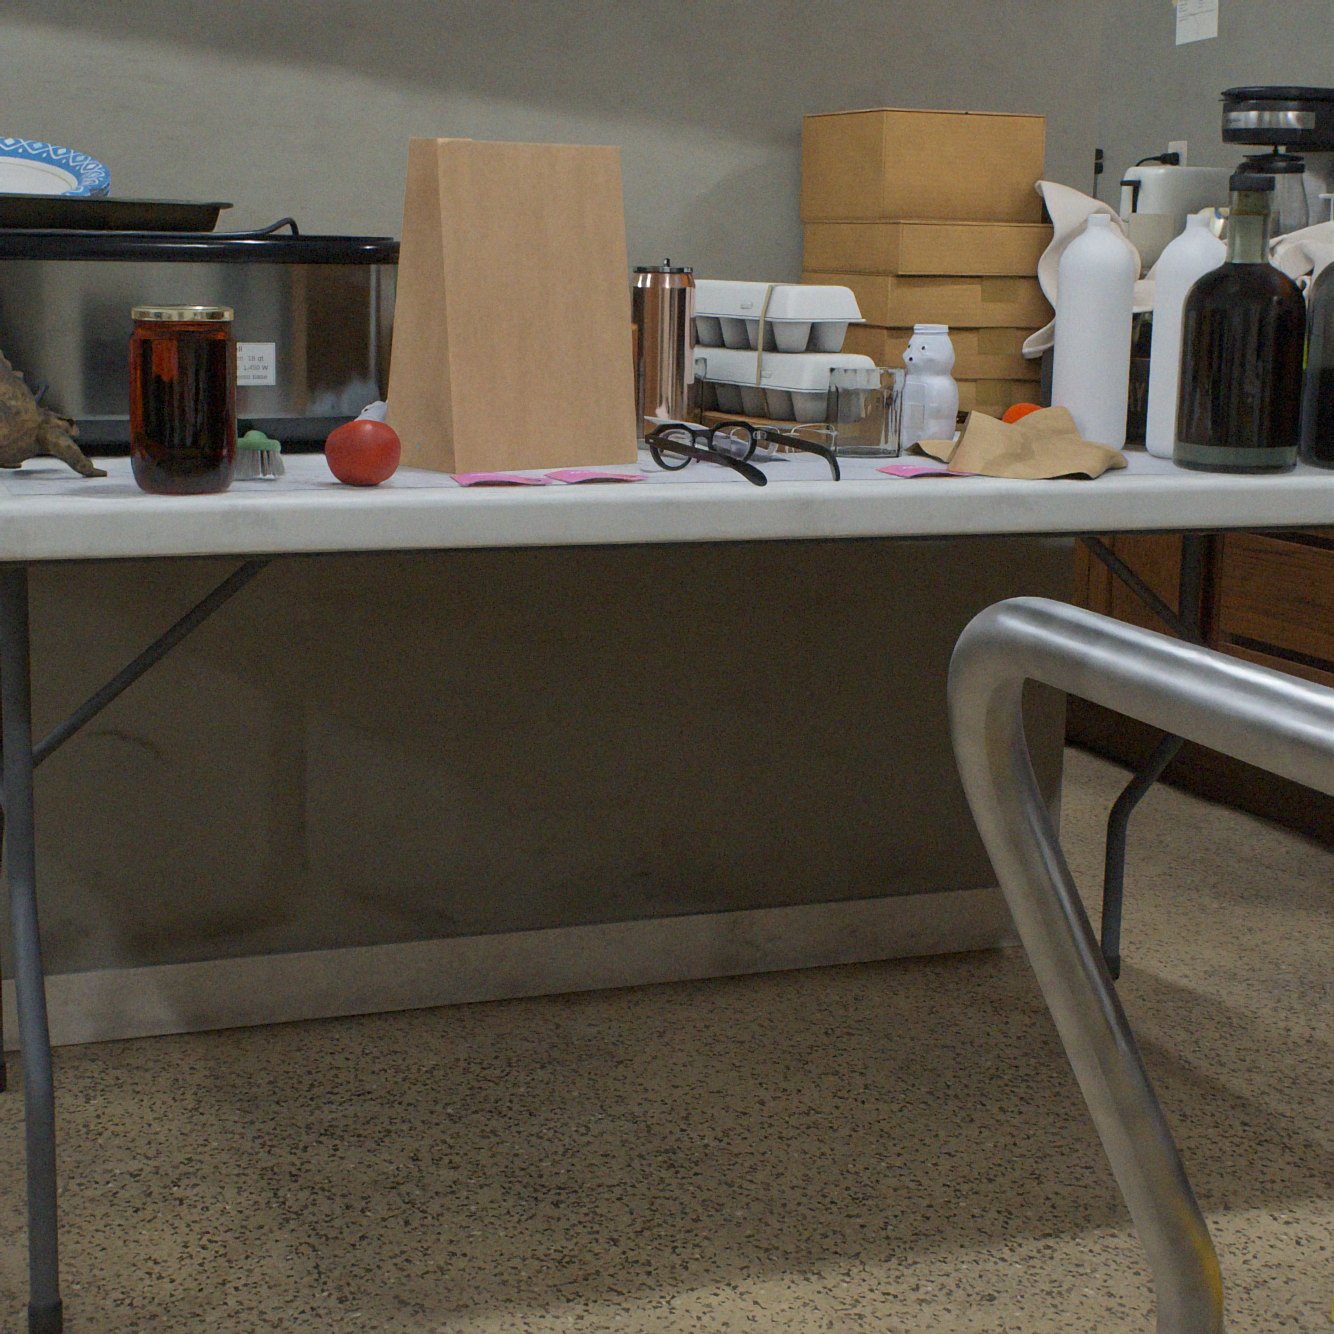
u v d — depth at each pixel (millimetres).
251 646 2740
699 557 2929
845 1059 2738
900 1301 2118
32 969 2029
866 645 3038
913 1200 2341
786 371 2410
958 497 2097
